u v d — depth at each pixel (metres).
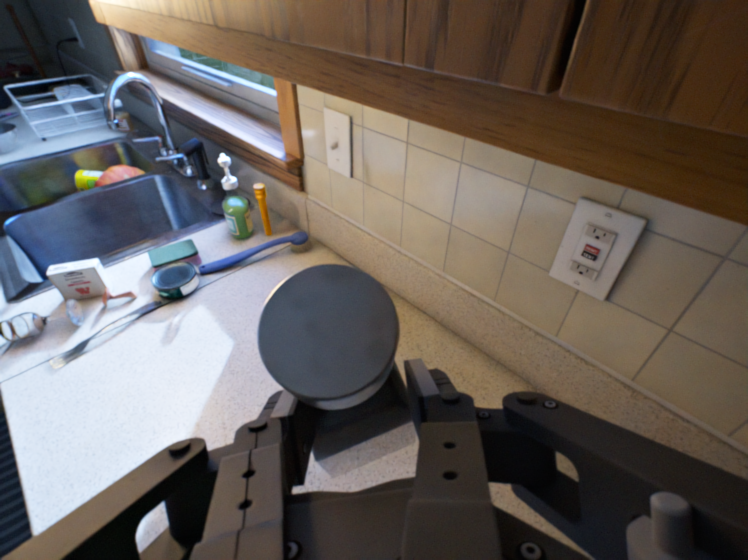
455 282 0.632
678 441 0.457
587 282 0.458
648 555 0.058
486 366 0.626
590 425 0.081
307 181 0.842
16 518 1.265
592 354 0.504
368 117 0.614
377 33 0.144
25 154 1.317
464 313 0.637
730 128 0.085
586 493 0.076
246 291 0.769
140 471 0.088
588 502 0.076
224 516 0.061
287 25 0.180
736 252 0.346
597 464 0.072
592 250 0.433
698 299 0.385
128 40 1.421
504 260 0.542
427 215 0.615
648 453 0.070
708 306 0.381
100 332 0.667
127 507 0.075
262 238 0.915
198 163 1.064
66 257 1.113
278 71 0.236
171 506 0.091
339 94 0.205
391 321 0.106
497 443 0.094
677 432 0.453
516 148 0.145
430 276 0.659
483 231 0.546
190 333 0.684
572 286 0.475
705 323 0.390
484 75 0.121
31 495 0.478
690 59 0.085
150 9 0.285
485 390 0.591
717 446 0.425
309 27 0.169
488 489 0.059
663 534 0.058
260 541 0.051
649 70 0.091
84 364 0.632
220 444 0.527
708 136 0.104
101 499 0.079
